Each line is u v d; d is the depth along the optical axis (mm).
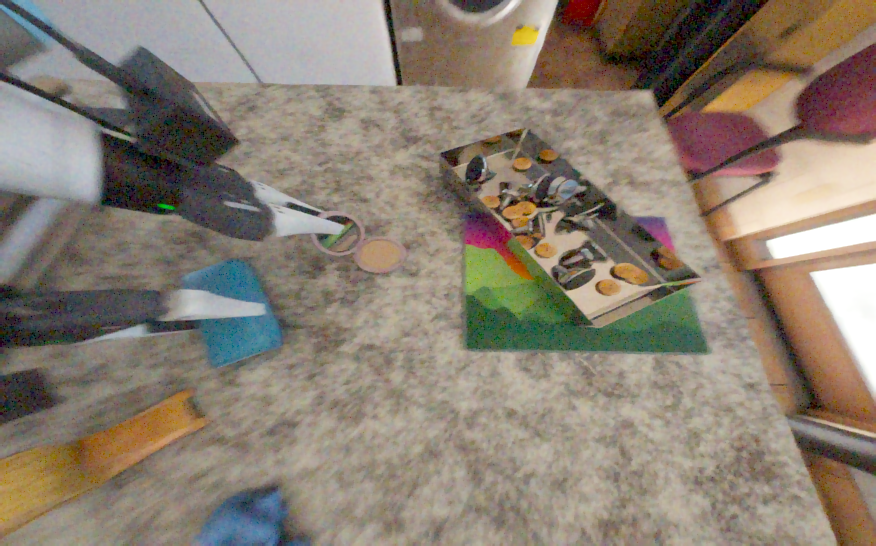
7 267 272
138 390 257
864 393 926
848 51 920
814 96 910
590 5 1833
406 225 332
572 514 226
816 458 970
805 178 1022
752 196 1195
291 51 959
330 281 303
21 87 123
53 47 954
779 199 1099
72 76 1068
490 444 245
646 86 1438
